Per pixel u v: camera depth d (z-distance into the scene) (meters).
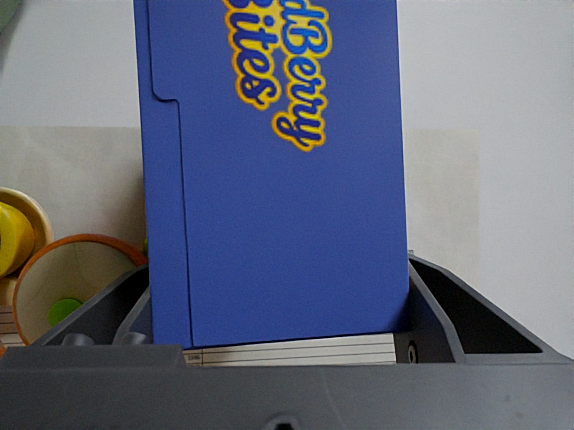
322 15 0.096
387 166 0.098
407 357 0.105
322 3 0.096
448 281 0.104
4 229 0.241
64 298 0.199
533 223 0.319
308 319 0.096
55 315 0.187
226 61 0.093
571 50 0.320
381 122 0.098
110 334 0.106
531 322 0.320
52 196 0.278
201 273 0.094
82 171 0.280
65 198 0.279
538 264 0.320
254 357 0.295
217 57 0.093
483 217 0.314
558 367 0.050
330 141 0.096
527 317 0.319
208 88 0.093
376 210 0.098
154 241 0.093
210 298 0.094
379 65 0.098
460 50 0.310
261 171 0.095
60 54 0.278
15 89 0.275
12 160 0.275
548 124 0.319
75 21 0.279
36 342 0.090
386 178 0.098
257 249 0.095
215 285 0.094
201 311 0.094
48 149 0.278
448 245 0.311
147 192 0.092
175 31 0.092
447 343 0.079
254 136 0.094
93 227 0.282
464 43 0.310
